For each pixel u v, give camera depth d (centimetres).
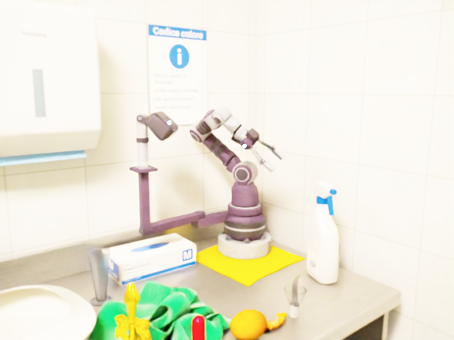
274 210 150.8
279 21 139.1
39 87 92.9
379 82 113.3
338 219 128.9
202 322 74.5
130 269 110.8
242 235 126.9
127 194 124.6
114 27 115.0
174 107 130.1
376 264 120.1
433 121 103.2
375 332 113.4
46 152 99.6
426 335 110.6
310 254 115.1
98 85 101.5
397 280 115.5
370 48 114.3
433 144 103.8
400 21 106.9
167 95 128.0
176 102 130.3
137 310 90.8
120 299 102.9
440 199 103.9
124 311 91.5
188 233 139.1
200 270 119.5
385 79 111.9
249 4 143.5
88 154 115.4
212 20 134.9
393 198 113.8
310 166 135.4
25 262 107.6
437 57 100.8
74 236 116.2
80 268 117.1
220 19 136.8
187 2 128.2
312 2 127.8
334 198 129.3
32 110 92.7
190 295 92.7
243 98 147.7
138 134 107.3
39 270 110.1
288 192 144.4
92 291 106.8
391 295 105.7
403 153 110.1
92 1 110.3
